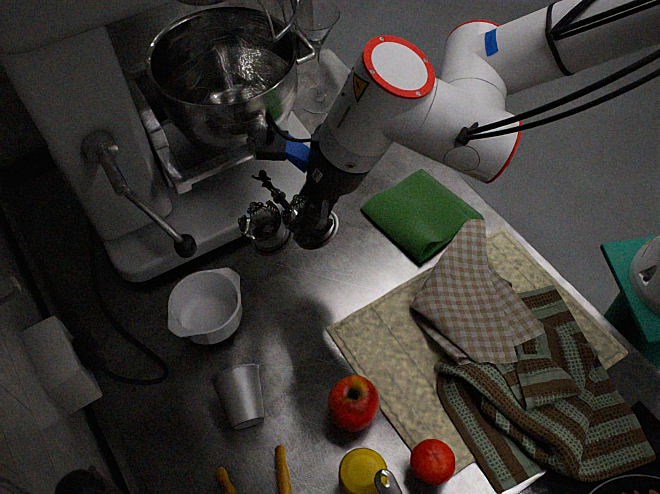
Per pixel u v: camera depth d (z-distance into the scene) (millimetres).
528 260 1028
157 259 992
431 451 808
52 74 745
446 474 799
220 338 936
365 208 1087
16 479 455
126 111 837
